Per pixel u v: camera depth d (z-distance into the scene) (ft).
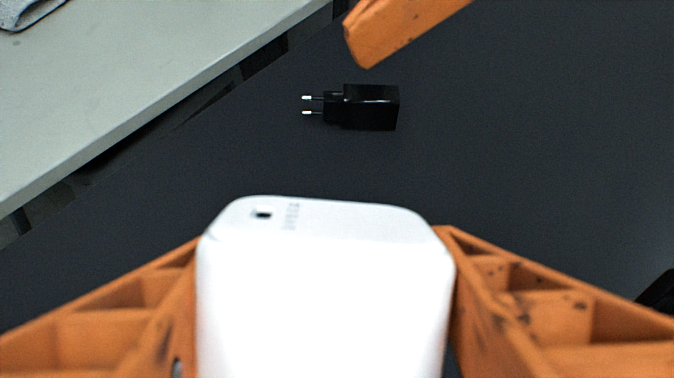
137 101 1.855
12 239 4.263
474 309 0.256
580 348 0.202
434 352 0.277
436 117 1.754
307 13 2.241
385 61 1.885
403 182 1.604
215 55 2.000
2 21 1.960
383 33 0.426
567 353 0.199
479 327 0.248
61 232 1.448
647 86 1.892
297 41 3.883
